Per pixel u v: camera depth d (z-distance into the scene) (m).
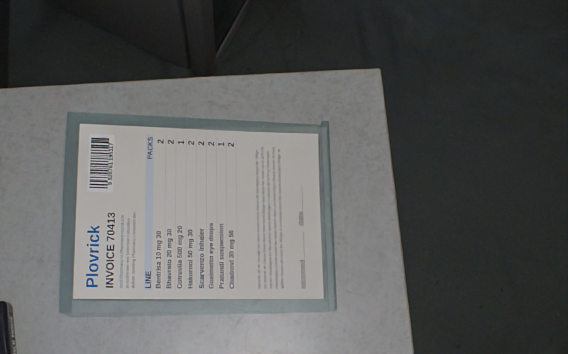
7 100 0.667
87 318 0.626
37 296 0.627
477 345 1.545
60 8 1.639
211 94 0.682
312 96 0.689
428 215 1.606
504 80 1.697
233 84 0.686
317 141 0.668
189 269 0.615
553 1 1.758
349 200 0.667
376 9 1.718
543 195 1.636
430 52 1.701
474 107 1.676
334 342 0.636
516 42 1.724
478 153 1.649
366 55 1.687
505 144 1.659
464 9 1.735
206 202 0.632
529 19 1.741
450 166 1.637
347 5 1.715
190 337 0.628
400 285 0.652
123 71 1.637
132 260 0.605
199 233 0.624
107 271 0.598
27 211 0.644
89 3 1.532
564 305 1.579
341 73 0.697
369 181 0.673
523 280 1.586
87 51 1.642
